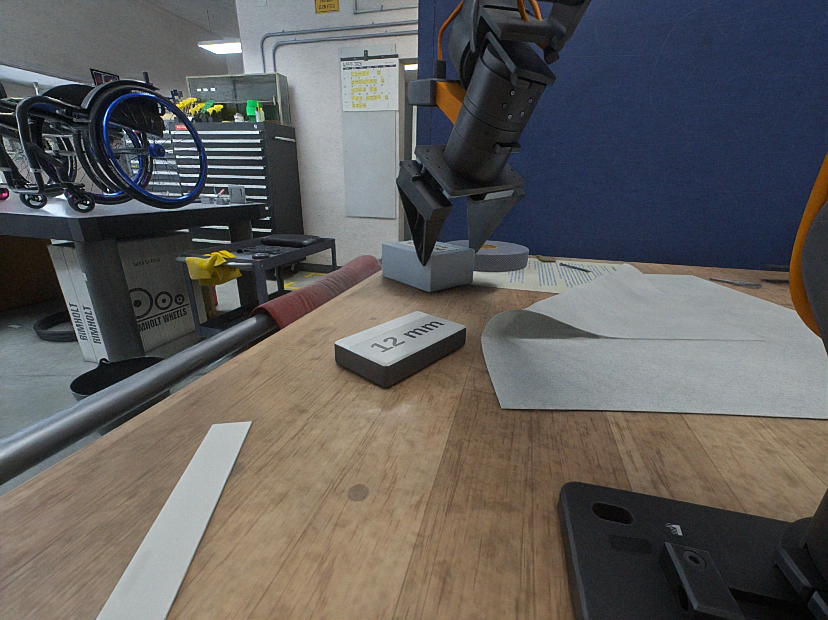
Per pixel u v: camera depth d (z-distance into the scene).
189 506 0.148
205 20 5.655
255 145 3.345
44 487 0.159
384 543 0.136
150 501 0.152
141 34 5.121
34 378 1.943
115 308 1.842
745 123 0.565
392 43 3.234
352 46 3.332
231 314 2.399
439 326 0.288
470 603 0.118
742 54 0.542
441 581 0.124
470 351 0.289
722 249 0.624
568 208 0.668
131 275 2.106
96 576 0.124
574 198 0.660
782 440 0.197
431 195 0.363
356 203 3.783
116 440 0.186
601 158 0.630
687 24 0.548
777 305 0.411
